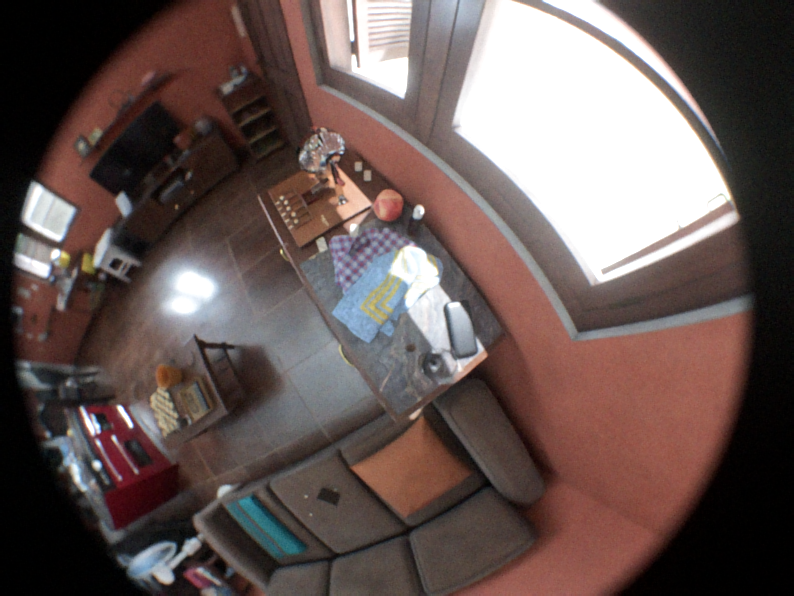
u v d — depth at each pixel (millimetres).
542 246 337
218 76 792
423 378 521
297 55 425
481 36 128
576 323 340
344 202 605
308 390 1263
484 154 319
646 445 162
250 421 1203
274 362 1295
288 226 591
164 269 1438
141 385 1191
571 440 458
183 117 900
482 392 695
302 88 623
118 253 1096
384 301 530
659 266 126
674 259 99
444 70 226
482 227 430
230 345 1261
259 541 621
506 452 636
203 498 999
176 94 653
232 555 459
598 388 300
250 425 1197
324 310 556
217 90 890
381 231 572
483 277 543
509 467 616
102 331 1276
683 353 95
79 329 1059
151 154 853
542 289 368
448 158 407
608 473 289
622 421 237
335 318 550
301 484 762
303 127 1015
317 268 577
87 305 1104
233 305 1370
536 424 664
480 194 404
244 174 1643
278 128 1442
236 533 609
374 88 393
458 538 504
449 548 474
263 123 1369
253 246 1466
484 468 652
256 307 1368
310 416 1228
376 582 406
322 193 616
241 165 1678
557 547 295
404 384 518
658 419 139
